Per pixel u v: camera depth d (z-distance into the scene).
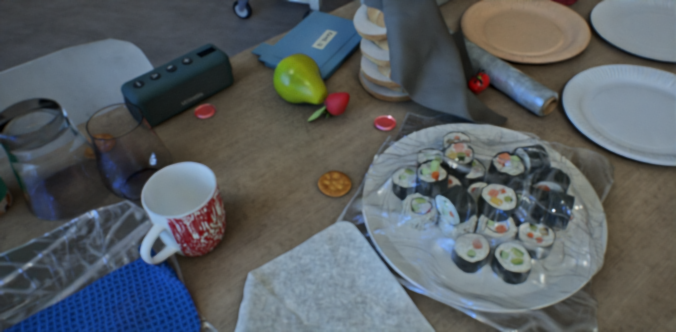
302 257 0.612
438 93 0.751
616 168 0.702
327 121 0.791
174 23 2.474
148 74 0.782
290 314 0.560
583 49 0.879
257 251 0.624
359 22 0.790
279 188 0.696
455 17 0.995
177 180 0.623
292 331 0.546
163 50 2.310
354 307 0.565
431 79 0.762
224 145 0.760
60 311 0.565
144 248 0.552
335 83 0.859
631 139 0.738
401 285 0.585
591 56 0.888
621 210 0.651
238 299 0.579
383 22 0.749
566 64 0.874
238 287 0.590
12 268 0.620
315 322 0.555
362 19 0.793
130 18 2.521
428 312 0.561
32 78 0.839
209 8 2.567
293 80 0.768
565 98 0.788
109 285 0.584
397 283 0.574
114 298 0.575
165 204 0.629
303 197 0.683
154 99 0.762
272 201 0.680
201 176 0.620
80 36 2.416
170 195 0.630
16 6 2.629
